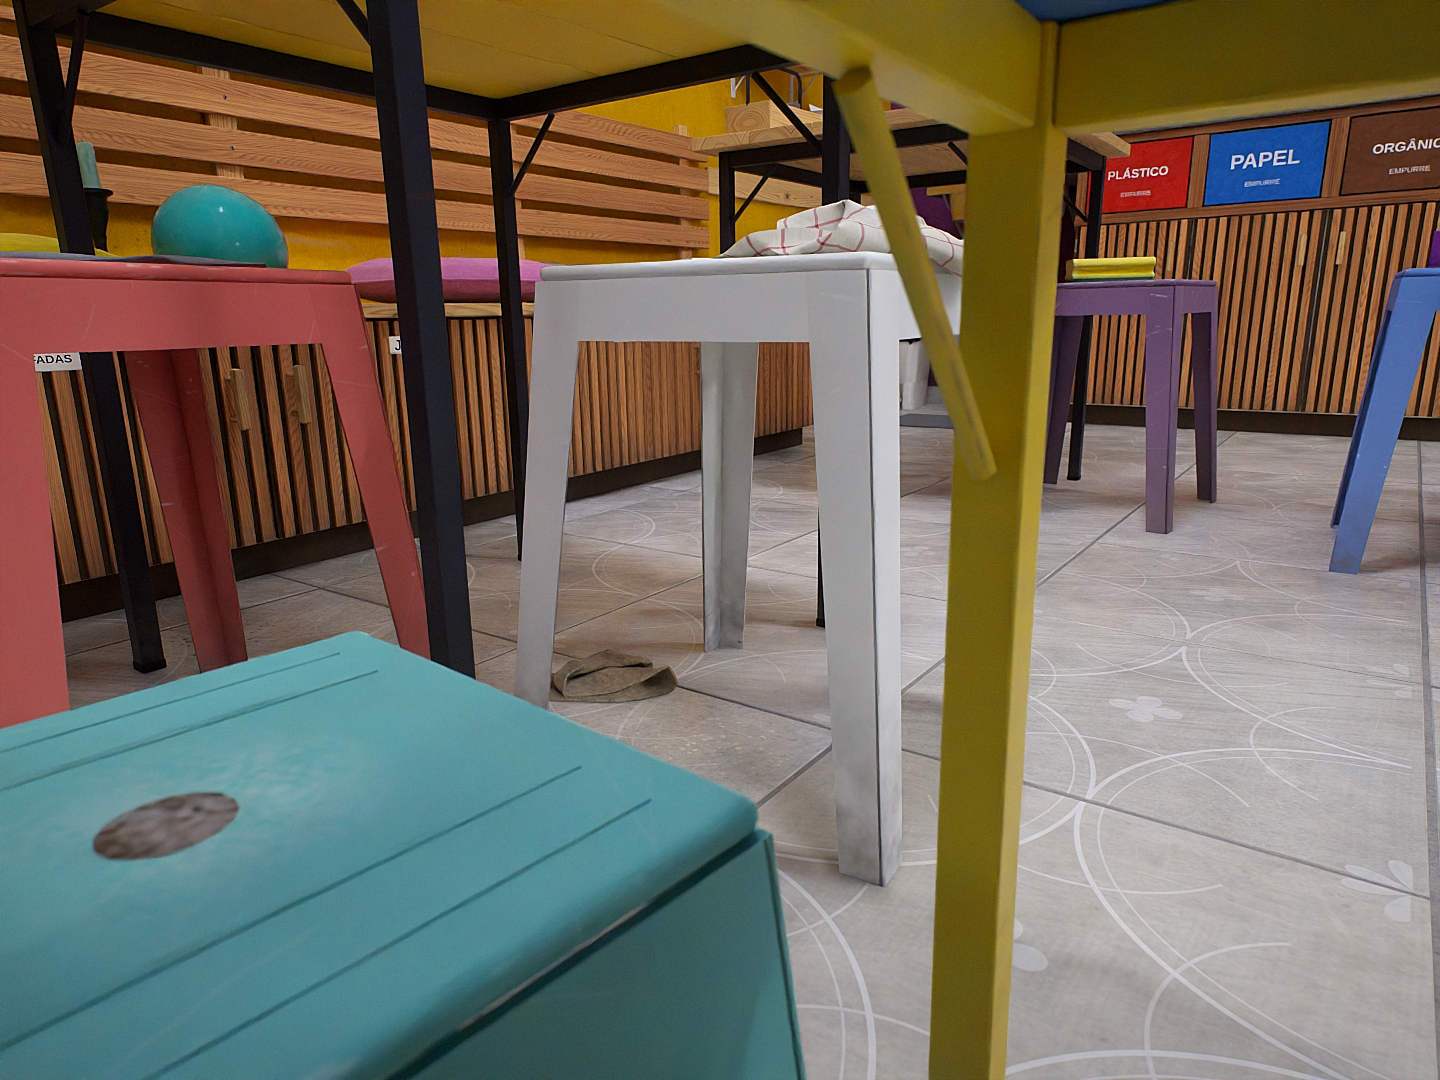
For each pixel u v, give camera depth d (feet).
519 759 0.936
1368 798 2.617
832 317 2.112
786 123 6.186
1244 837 2.433
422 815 0.836
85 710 1.075
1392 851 2.370
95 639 4.054
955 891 1.162
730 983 0.836
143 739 0.994
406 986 0.626
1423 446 8.660
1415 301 4.445
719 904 0.818
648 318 2.376
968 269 0.997
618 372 6.853
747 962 0.852
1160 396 5.499
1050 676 3.477
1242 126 9.141
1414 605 4.230
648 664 3.542
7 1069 0.568
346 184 6.471
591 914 0.711
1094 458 8.320
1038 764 2.820
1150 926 2.088
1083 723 3.088
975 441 0.964
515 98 4.535
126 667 3.736
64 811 0.857
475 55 3.840
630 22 3.426
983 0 0.775
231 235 4.944
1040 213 0.948
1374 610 4.170
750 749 2.938
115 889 0.739
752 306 2.215
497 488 6.073
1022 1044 1.763
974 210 0.981
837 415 2.137
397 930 0.678
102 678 3.628
